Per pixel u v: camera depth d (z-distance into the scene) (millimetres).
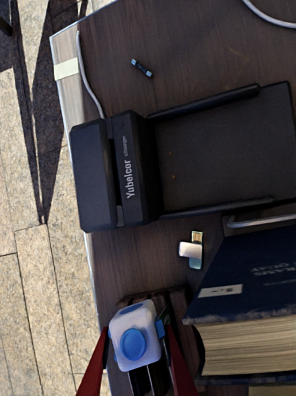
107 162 300
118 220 301
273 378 110
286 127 283
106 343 204
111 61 366
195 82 327
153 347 197
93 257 386
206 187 314
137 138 291
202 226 329
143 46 349
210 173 312
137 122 293
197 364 311
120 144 294
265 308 112
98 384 172
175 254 343
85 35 379
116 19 361
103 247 380
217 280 164
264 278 148
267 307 113
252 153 296
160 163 333
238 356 117
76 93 387
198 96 326
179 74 334
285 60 292
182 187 324
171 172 329
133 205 291
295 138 281
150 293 349
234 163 303
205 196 315
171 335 210
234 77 311
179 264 341
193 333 312
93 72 376
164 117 314
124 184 294
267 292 128
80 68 383
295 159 281
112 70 366
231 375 118
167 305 316
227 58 313
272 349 112
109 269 377
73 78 388
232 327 118
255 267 171
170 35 336
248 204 282
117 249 372
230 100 292
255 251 211
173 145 327
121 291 372
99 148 299
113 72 365
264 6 297
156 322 205
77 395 159
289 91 282
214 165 310
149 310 204
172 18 334
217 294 141
